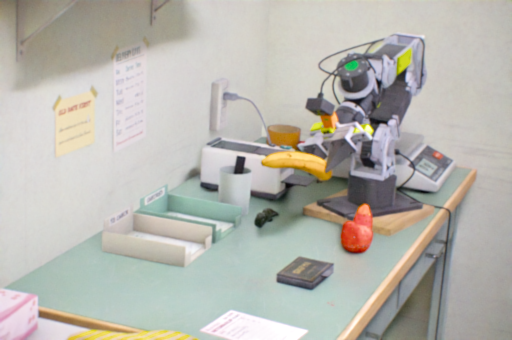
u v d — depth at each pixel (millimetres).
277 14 3052
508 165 2914
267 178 2541
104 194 2309
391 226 2371
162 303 1948
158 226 2266
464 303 3050
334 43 3011
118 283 2024
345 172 2720
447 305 3003
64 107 2099
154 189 2536
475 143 2933
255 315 1921
